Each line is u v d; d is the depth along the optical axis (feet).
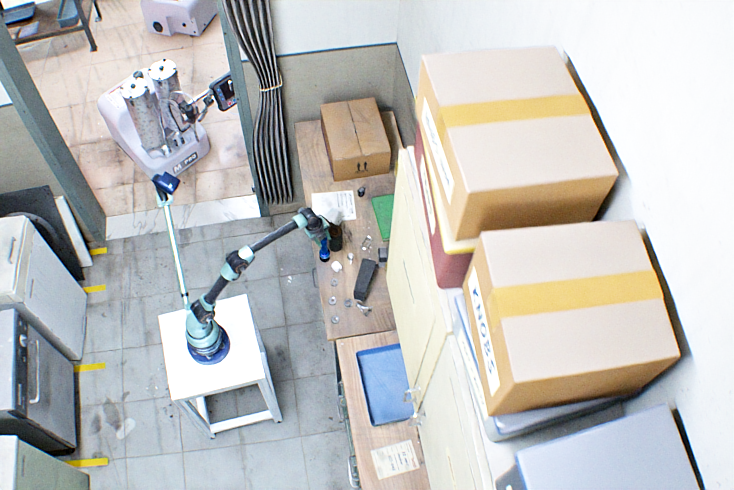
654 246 3.050
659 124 2.823
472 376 3.535
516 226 3.421
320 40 8.545
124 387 10.389
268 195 11.387
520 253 2.953
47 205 10.307
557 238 2.996
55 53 14.614
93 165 12.772
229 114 13.437
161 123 11.535
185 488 9.570
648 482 2.682
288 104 9.569
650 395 3.244
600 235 3.006
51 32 13.735
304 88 9.326
